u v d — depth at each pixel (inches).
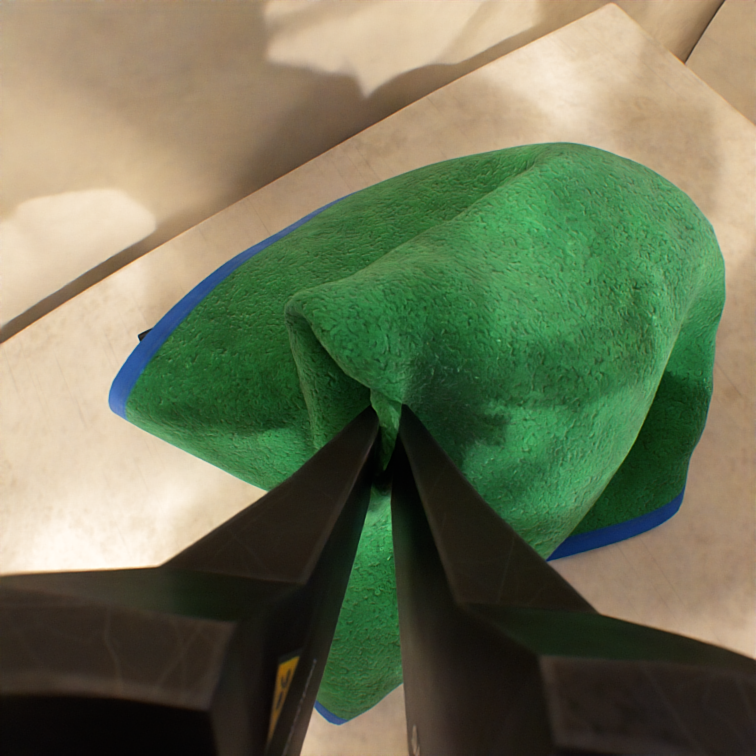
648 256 4.50
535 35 8.86
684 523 5.71
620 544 5.73
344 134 8.57
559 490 4.34
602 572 5.66
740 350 6.21
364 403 4.51
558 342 3.98
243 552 2.27
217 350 4.91
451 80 8.81
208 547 2.28
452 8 7.41
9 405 7.04
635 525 5.63
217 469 6.46
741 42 10.56
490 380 3.92
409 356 3.85
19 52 5.02
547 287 4.11
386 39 7.32
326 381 4.34
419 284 3.82
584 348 4.06
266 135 7.71
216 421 4.89
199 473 6.47
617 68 7.67
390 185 5.98
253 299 5.15
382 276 3.90
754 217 6.71
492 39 8.42
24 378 7.14
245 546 2.31
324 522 2.54
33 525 6.49
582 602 2.18
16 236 6.73
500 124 7.55
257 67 6.62
